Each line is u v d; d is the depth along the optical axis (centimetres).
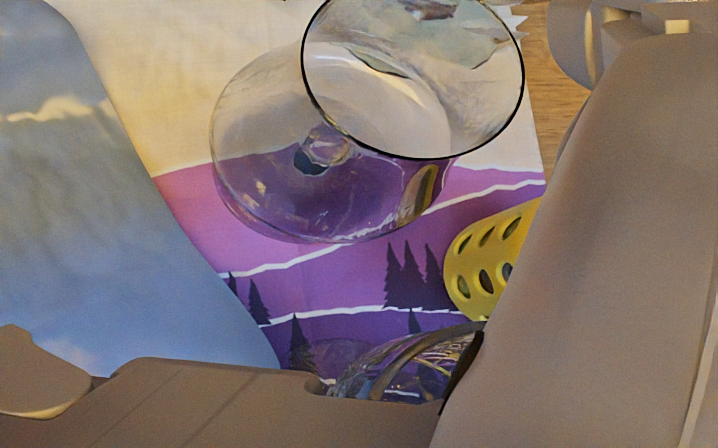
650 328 6.6
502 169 45.0
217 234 41.2
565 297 7.2
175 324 36.3
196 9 42.9
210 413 9.5
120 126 40.8
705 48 10.0
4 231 37.4
